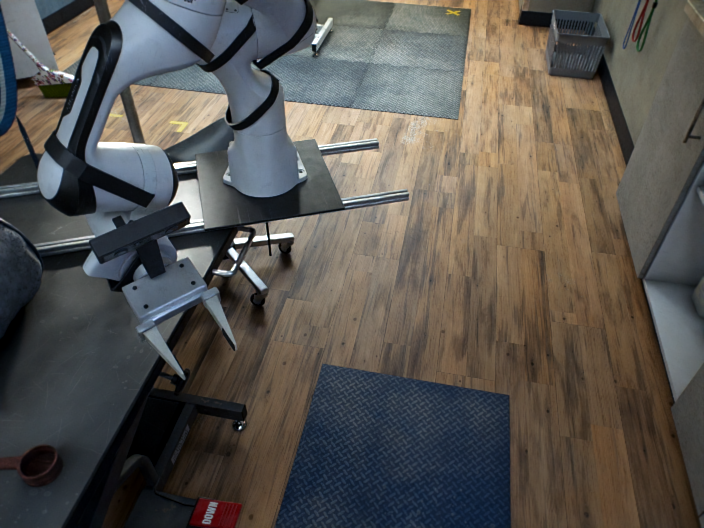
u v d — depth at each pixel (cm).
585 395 178.3
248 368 183.6
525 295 210.6
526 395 177.9
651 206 199.9
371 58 366.4
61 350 92.8
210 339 192.2
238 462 159.5
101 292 102.8
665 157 193.7
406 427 167.6
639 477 158.4
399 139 293.0
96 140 70.6
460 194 257.7
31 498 74.6
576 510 151.1
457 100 324.7
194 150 173.8
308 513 148.2
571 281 216.6
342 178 265.5
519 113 316.5
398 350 190.2
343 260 223.1
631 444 165.9
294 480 154.8
